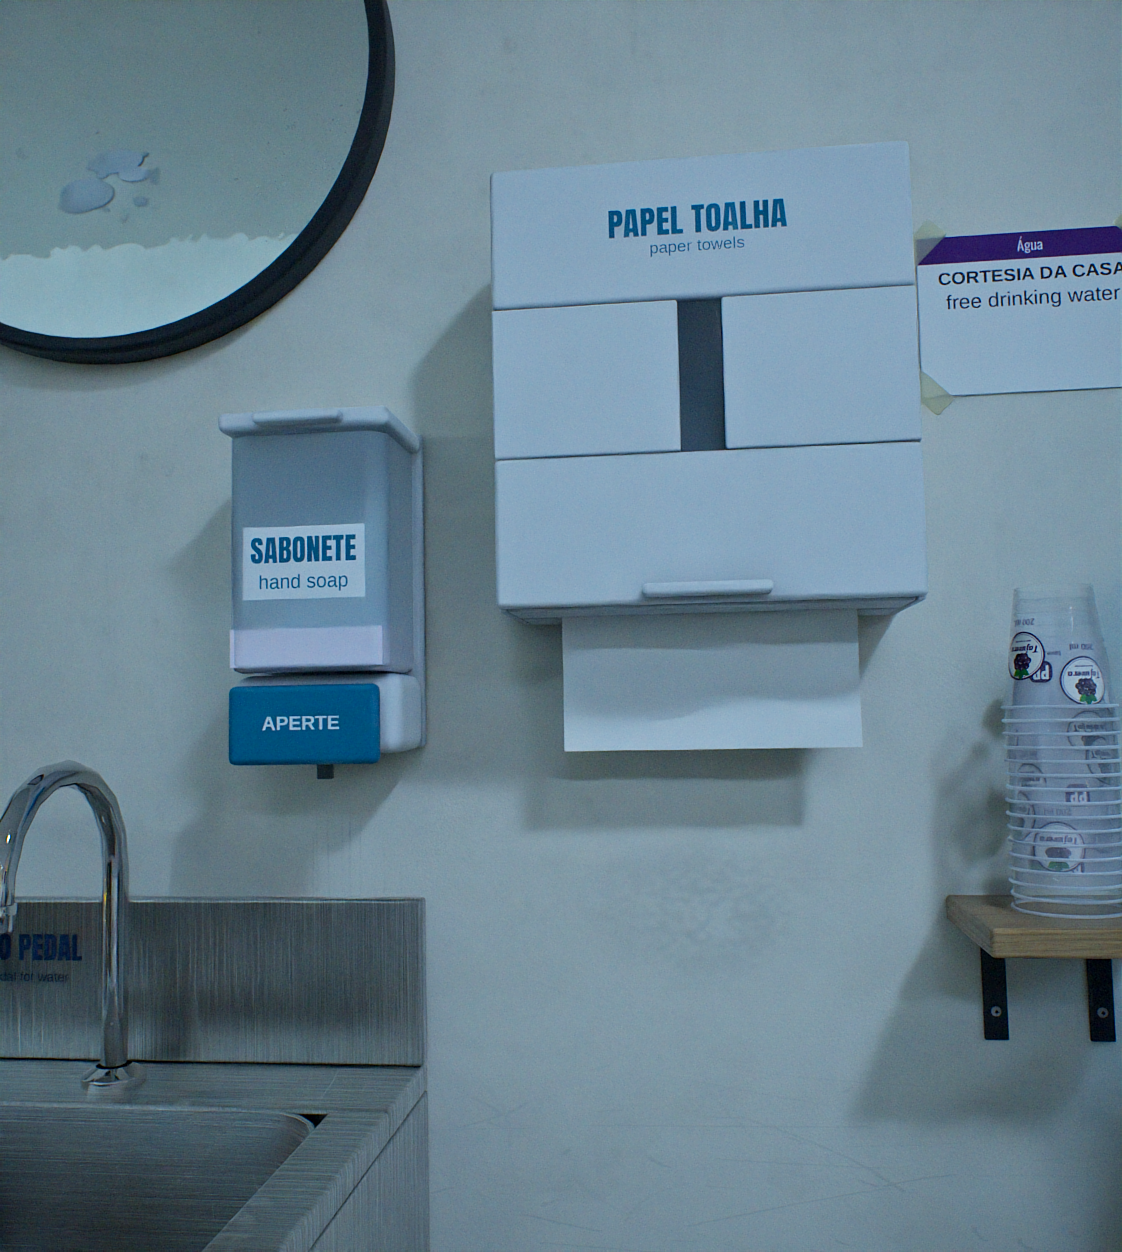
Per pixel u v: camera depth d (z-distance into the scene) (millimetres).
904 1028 817
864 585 719
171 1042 856
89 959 868
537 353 756
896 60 870
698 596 731
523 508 749
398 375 899
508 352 758
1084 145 848
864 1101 816
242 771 890
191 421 917
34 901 877
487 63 910
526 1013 850
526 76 905
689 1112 830
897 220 734
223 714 896
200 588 906
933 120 863
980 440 841
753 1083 826
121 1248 745
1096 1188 793
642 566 737
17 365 939
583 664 805
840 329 733
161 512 915
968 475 840
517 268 762
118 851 815
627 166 758
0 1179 763
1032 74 857
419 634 869
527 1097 845
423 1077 830
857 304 733
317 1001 845
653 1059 836
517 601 745
